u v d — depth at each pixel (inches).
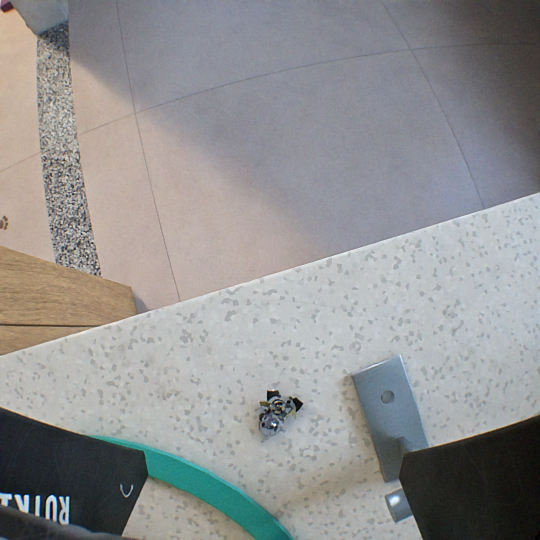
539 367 6.88
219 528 6.60
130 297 35.63
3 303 15.50
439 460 3.65
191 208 38.09
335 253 37.46
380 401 6.76
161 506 6.66
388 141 38.77
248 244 37.63
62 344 7.04
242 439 6.82
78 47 40.80
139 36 40.74
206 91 39.60
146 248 37.69
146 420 6.87
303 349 7.00
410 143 38.74
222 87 39.64
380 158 38.54
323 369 6.96
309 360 6.98
